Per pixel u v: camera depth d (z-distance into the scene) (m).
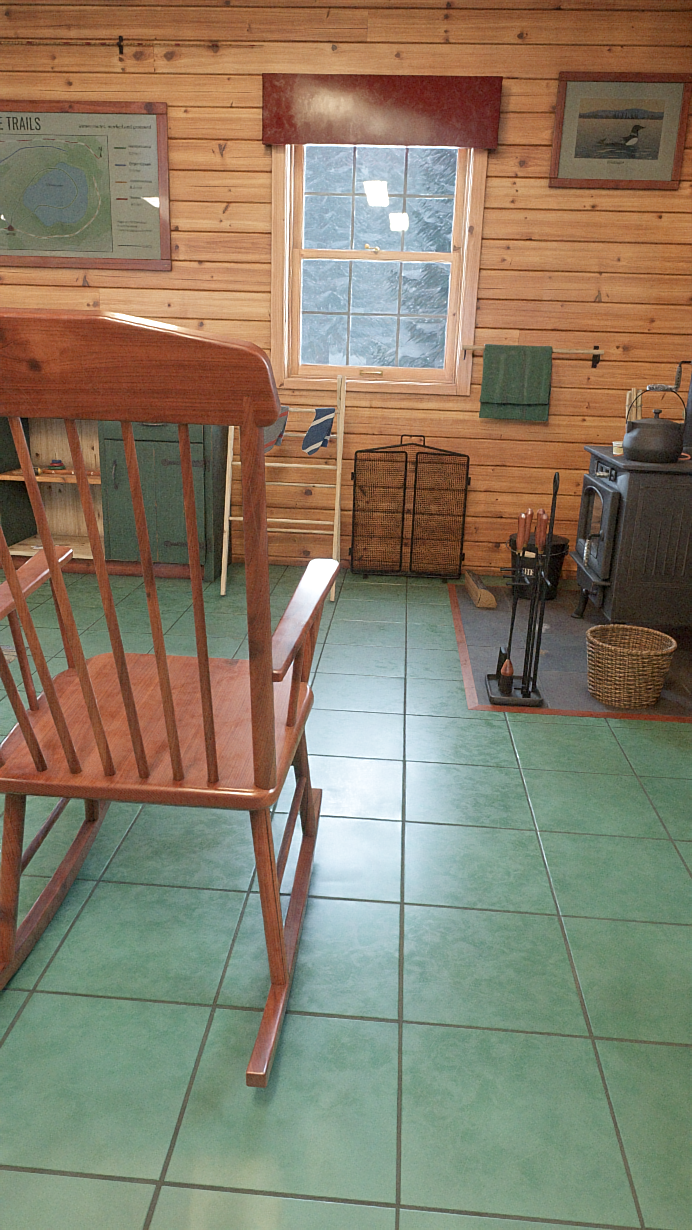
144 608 3.538
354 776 2.172
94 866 1.754
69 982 1.429
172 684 1.565
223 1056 1.289
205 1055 1.290
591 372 3.970
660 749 2.388
